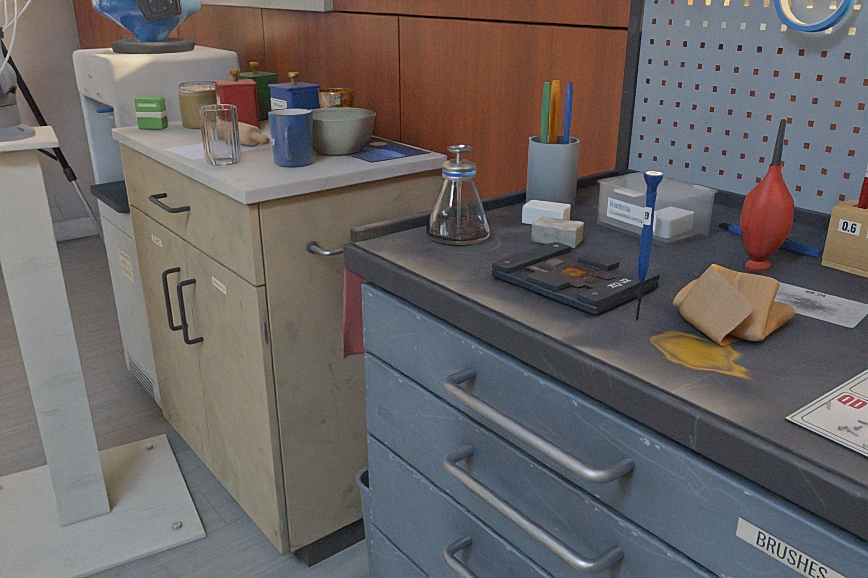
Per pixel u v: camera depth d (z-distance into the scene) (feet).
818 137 2.803
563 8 3.822
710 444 1.646
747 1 3.112
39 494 5.765
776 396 1.706
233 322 4.567
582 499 2.031
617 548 1.954
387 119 5.260
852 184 2.747
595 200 3.217
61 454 5.239
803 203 2.906
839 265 2.443
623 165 3.513
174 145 4.957
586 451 1.973
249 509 5.183
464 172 2.614
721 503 1.669
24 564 5.076
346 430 4.897
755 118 2.977
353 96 5.022
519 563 2.333
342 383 4.756
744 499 1.618
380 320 2.648
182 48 6.168
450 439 2.474
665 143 3.329
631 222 2.745
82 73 6.241
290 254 4.232
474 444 2.372
